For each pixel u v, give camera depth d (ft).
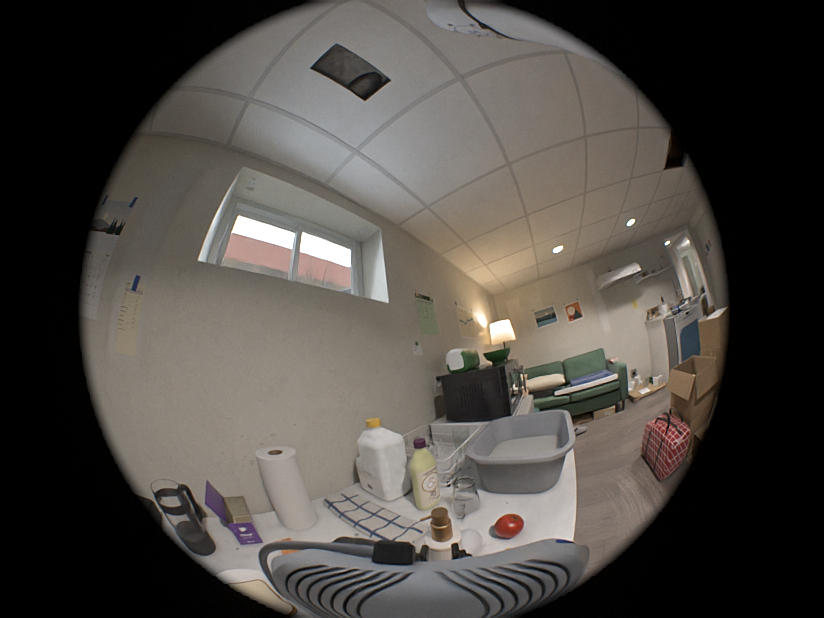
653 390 2.940
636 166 1.429
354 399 2.386
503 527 0.627
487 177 3.151
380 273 3.747
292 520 0.804
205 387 1.099
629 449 1.813
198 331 1.181
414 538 0.778
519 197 3.644
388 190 3.371
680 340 1.906
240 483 0.943
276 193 2.470
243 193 2.179
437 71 1.169
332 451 1.880
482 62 0.909
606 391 4.409
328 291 2.575
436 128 2.143
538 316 9.056
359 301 2.969
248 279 1.731
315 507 1.173
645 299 4.791
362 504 1.275
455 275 6.629
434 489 1.288
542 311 8.936
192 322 1.142
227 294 1.507
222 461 0.926
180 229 1.052
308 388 1.968
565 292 8.167
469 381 2.893
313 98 1.341
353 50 0.747
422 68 1.129
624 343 5.587
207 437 0.922
